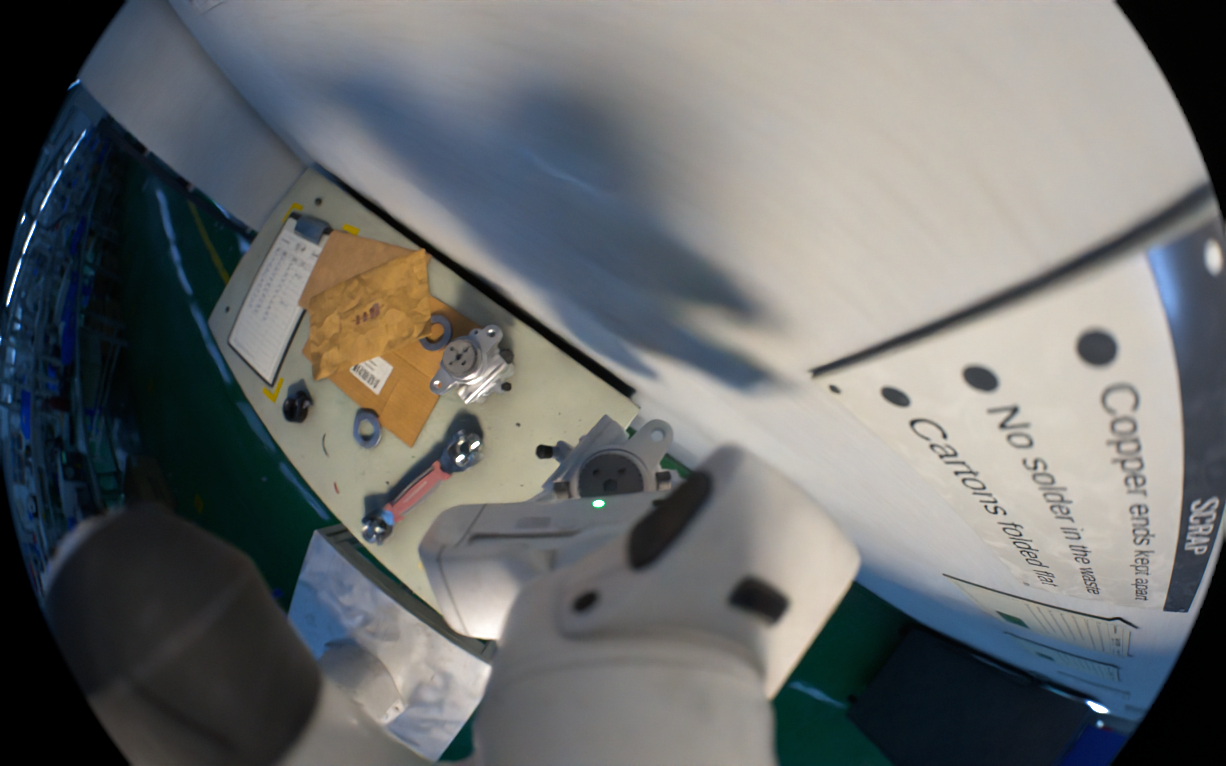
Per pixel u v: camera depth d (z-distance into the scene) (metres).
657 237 0.178
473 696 0.477
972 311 0.084
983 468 0.127
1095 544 0.072
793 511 0.096
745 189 0.114
